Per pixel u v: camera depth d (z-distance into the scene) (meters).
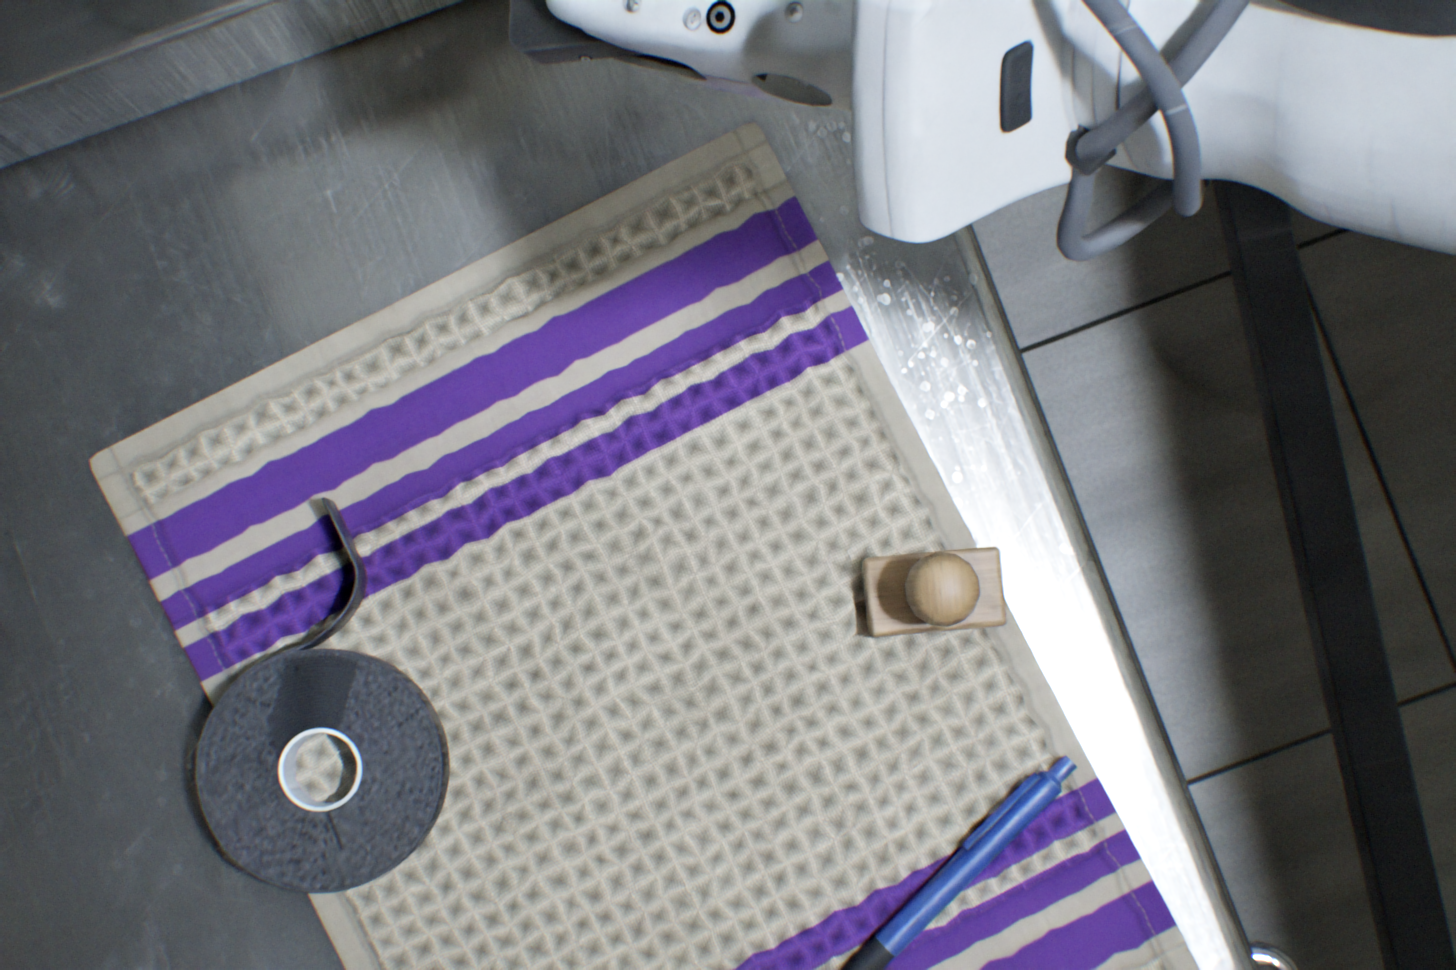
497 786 0.958
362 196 0.972
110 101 0.931
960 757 0.958
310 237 0.972
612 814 0.957
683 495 0.963
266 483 0.964
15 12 0.865
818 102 0.693
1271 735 1.760
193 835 0.960
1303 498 1.630
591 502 0.963
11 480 0.967
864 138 0.609
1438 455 1.770
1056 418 1.771
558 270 0.968
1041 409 0.974
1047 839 0.957
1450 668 1.762
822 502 0.963
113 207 0.972
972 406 0.968
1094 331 1.774
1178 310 1.775
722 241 0.968
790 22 0.665
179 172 0.973
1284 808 1.757
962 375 0.969
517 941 0.955
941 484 0.964
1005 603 0.961
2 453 0.967
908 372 0.969
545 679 0.960
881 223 0.622
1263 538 1.767
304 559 0.962
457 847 0.957
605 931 0.955
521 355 0.966
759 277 0.968
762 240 0.968
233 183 0.973
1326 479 1.631
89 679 0.963
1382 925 1.628
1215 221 1.778
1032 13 0.607
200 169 0.973
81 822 0.960
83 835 0.960
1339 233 1.778
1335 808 1.757
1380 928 1.635
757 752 0.959
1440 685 1.762
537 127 0.974
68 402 0.968
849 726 0.959
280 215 0.972
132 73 0.908
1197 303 1.775
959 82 0.601
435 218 0.972
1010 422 0.968
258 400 0.965
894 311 0.970
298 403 0.965
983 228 1.778
